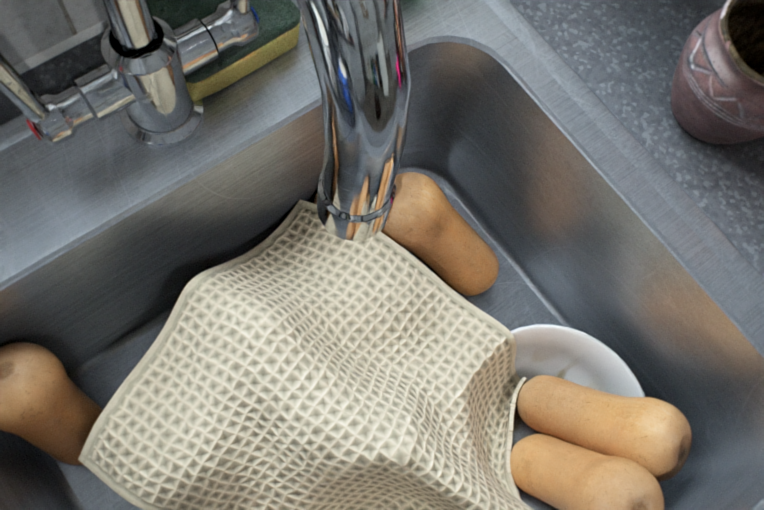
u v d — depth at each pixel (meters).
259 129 0.487
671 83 0.531
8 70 0.361
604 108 0.514
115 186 0.464
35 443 0.501
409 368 0.548
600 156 0.503
